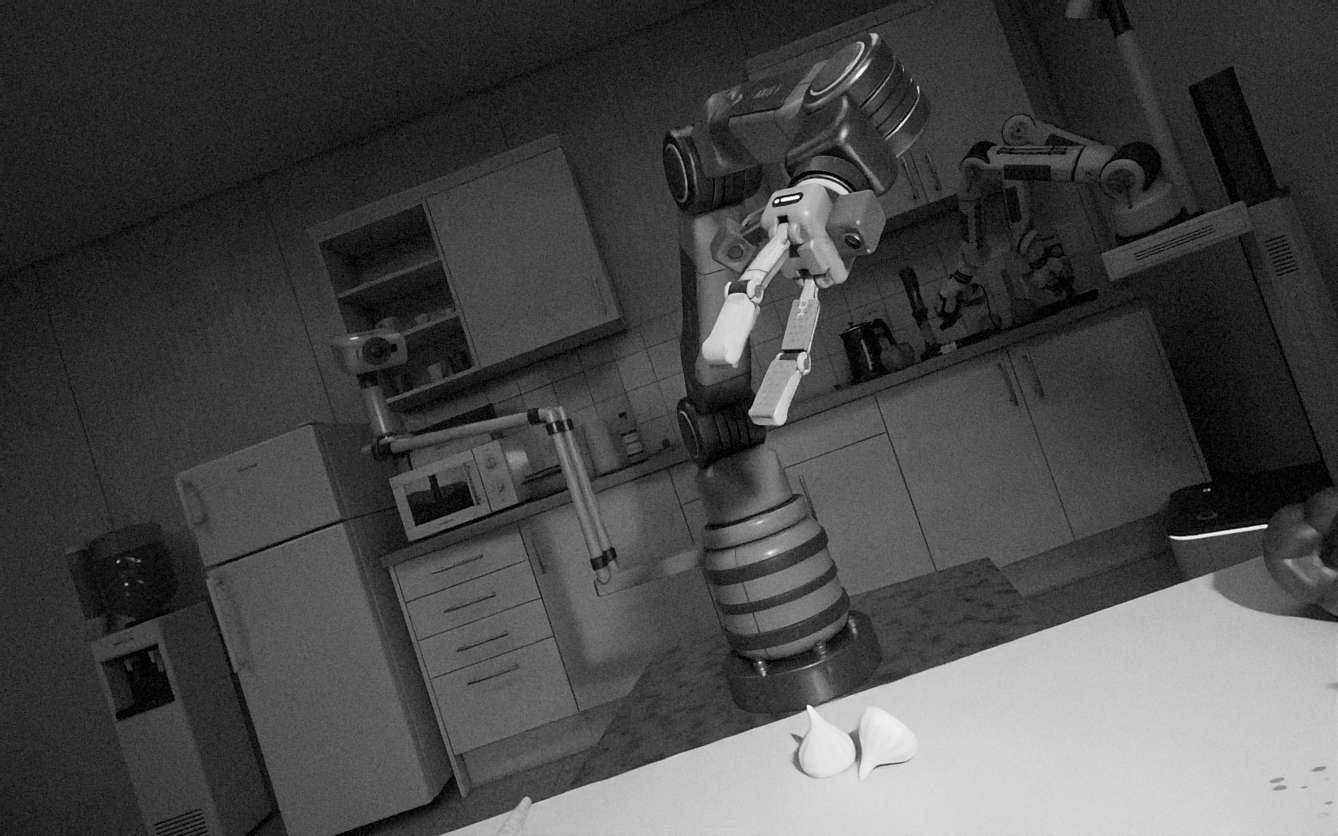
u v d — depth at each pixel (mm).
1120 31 2066
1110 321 2582
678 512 2653
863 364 2925
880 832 397
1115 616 550
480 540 2692
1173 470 2558
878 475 2616
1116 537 2627
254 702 2667
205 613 3264
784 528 902
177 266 3392
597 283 2943
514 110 3318
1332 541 432
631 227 3275
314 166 3365
